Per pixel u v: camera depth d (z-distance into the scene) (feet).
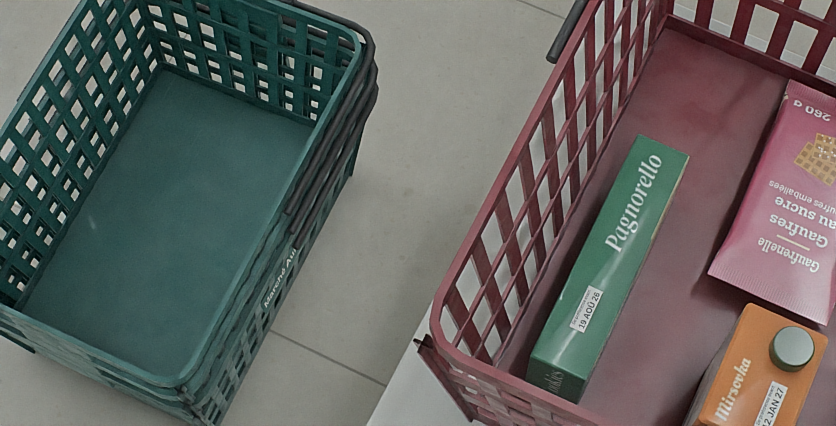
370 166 6.098
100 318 5.456
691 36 3.946
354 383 5.689
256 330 5.458
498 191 2.920
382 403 3.527
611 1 3.251
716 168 3.780
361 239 5.955
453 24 6.397
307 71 5.490
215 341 4.785
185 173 5.718
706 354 3.559
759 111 3.853
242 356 5.425
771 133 3.651
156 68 5.852
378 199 6.032
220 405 5.381
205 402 4.918
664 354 3.560
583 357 3.269
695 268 3.659
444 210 6.008
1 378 5.703
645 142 3.503
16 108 4.991
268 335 5.778
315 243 5.949
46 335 4.709
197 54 5.702
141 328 5.437
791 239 3.488
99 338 5.421
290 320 5.805
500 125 6.177
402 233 5.965
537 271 3.596
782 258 3.496
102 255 5.568
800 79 3.868
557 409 2.743
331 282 5.874
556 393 3.435
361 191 6.049
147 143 5.777
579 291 3.338
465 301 3.640
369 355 5.739
